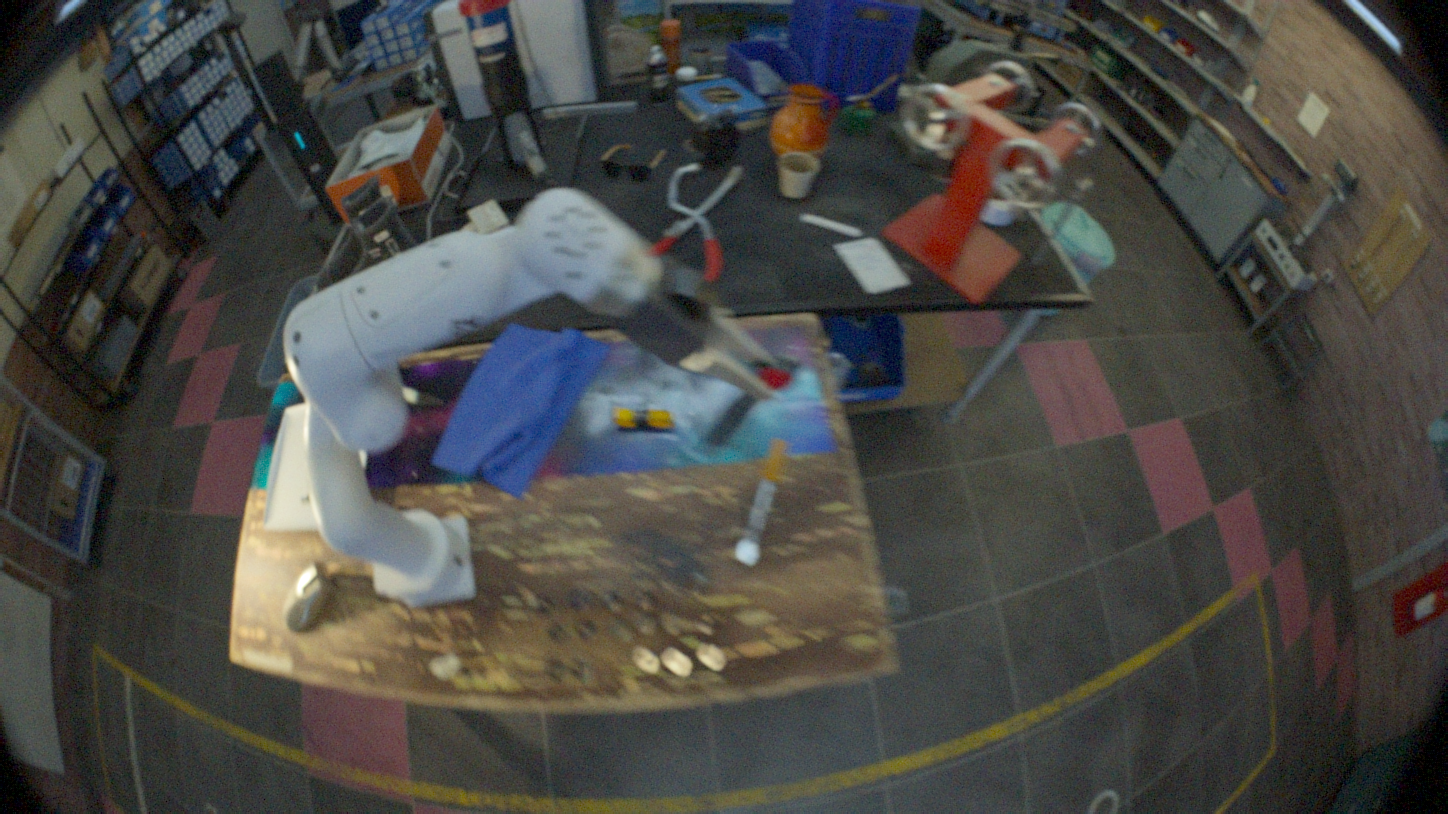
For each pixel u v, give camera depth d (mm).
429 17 1000
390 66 1740
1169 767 936
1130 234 2412
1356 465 1185
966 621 1340
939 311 995
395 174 1018
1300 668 934
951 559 1445
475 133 1311
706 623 646
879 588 672
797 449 784
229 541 1348
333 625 602
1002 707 1187
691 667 617
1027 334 1922
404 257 316
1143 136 2955
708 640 637
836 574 684
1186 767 910
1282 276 1644
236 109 2375
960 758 1116
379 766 1037
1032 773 1054
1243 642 1123
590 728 1186
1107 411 1729
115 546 1187
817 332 903
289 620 578
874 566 689
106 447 1471
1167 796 868
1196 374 1854
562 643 627
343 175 1049
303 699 1101
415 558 564
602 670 611
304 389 291
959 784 1071
